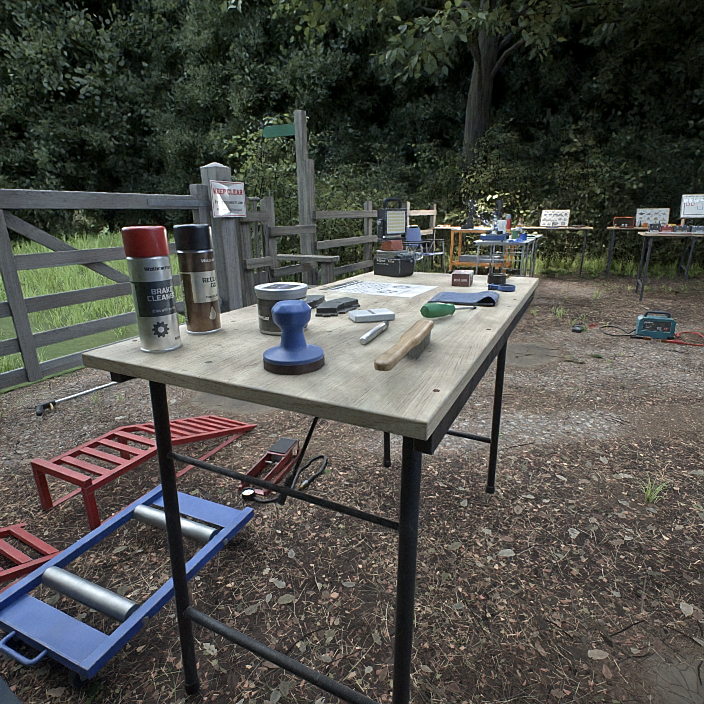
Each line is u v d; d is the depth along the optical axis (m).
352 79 12.375
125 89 14.579
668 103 8.735
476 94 8.916
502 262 6.781
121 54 14.796
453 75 11.356
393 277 1.552
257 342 0.787
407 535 0.634
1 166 14.834
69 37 13.830
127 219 18.241
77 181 16.823
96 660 0.980
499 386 1.559
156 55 14.683
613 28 8.233
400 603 0.668
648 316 3.748
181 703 0.990
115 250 2.973
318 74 11.690
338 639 1.134
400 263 1.529
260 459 1.857
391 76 11.063
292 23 11.596
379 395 0.551
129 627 1.058
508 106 11.401
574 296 5.585
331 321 0.932
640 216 7.112
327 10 7.425
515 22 11.131
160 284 0.710
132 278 0.703
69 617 1.114
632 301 5.228
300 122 5.032
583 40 9.267
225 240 3.760
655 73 8.863
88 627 1.086
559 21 10.238
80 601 1.150
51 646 1.040
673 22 8.025
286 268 4.604
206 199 3.583
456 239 9.757
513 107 10.976
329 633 1.151
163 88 15.458
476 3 10.191
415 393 0.555
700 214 5.169
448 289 1.296
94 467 1.609
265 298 0.814
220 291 3.909
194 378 0.630
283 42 12.619
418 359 0.683
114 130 15.209
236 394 0.600
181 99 14.340
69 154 15.785
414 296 1.196
